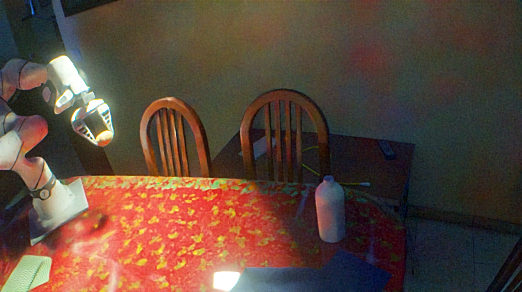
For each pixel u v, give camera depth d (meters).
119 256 1.062
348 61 1.614
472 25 1.368
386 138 1.922
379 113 1.812
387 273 1.030
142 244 1.093
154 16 1.473
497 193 2.048
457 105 1.694
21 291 0.950
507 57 1.446
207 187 1.259
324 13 1.435
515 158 1.849
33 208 1.208
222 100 1.872
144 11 1.447
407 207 2.249
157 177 1.310
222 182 1.271
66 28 1.490
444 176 2.039
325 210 1.001
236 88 1.804
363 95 1.747
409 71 1.605
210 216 1.168
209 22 1.505
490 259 2.109
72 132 2.219
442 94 1.665
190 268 1.035
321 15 1.444
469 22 1.360
